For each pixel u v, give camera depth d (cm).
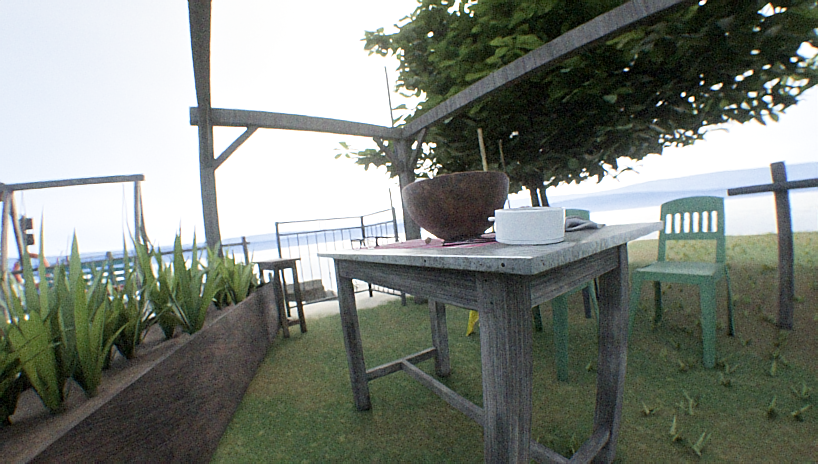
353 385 114.3
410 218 284.0
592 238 37.1
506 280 36.5
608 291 61.8
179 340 101.5
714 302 90.8
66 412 45.1
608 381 62.3
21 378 40.0
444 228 69.1
